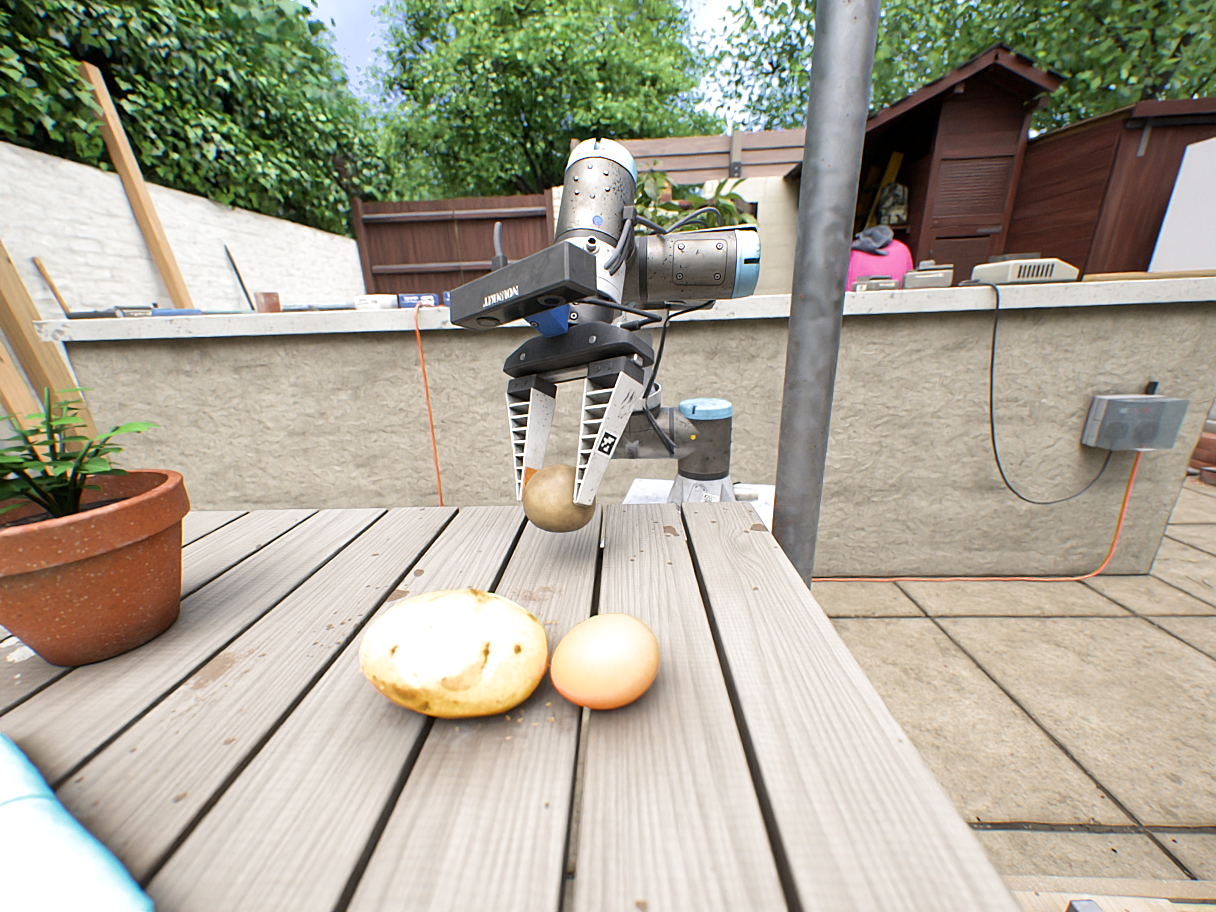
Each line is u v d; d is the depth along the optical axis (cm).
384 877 16.9
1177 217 319.5
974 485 151.5
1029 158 402.9
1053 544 156.8
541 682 25.5
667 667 26.2
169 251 302.8
